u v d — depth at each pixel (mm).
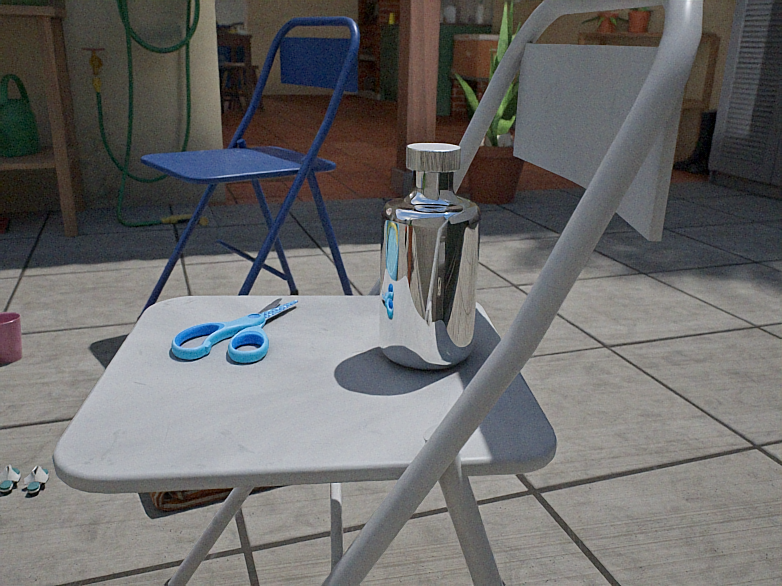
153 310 776
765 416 1515
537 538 1127
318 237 2787
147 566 1049
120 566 1047
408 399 598
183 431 541
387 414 573
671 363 1758
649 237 465
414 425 558
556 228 3009
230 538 1111
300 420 561
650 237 465
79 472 489
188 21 3007
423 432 548
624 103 529
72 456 506
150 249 2584
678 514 1193
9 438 1367
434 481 487
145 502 1191
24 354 1721
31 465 1284
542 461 527
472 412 472
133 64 3029
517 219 3152
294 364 657
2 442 1353
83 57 2959
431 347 631
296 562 1064
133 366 645
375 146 5190
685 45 415
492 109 784
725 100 3893
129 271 2337
